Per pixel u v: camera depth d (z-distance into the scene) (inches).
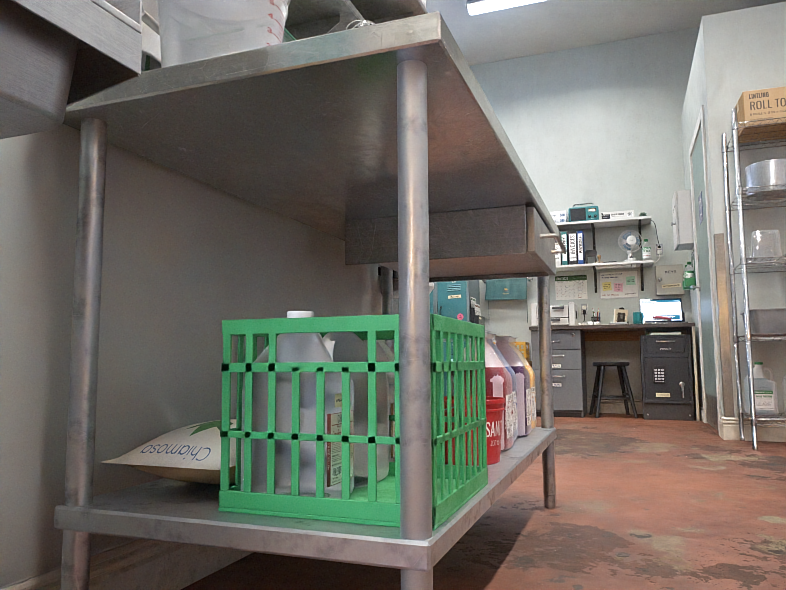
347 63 33.38
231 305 61.35
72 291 43.83
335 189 57.83
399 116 33.14
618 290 224.25
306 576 55.01
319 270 79.25
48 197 42.31
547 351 81.45
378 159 49.30
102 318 46.24
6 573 38.42
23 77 25.26
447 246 66.26
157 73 37.11
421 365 31.52
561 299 230.96
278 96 37.49
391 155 48.36
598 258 218.43
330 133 43.62
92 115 40.21
